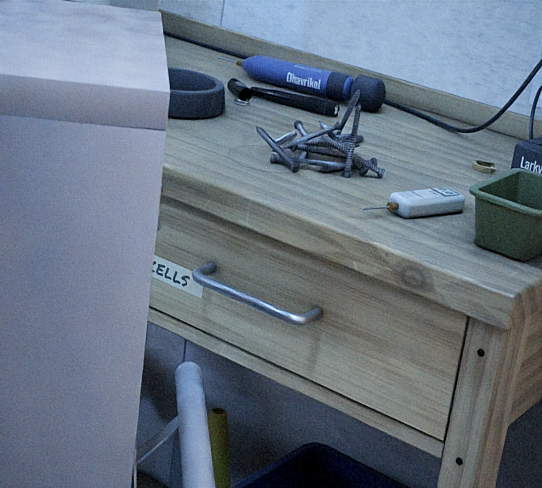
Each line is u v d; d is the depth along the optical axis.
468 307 1.099
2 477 0.862
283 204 1.212
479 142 1.542
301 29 1.764
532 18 1.554
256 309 1.226
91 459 0.864
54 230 0.804
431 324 1.151
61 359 0.836
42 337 0.829
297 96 1.566
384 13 1.679
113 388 0.847
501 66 1.592
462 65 1.625
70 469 0.865
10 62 0.793
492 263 1.138
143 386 2.102
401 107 1.641
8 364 0.833
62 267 0.813
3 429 0.849
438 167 1.411
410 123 1.583
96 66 0.815
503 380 1.140
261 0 1.796
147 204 0.804
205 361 2.004
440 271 1.109
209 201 1.254
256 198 1.220
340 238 1.166
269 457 1.963
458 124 1.613
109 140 0.787
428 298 1.122
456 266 1.118
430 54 1.649
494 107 1.598
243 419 1.980
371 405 1.211
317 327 1.231
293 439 1.926
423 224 1.215
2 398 0.841
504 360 1.126
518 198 1.242
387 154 1.432
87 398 0.848
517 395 1.255
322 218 1.190
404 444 1.802
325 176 1.318
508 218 1.141
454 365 1.145
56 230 0.804
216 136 1.403
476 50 1.608
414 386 1.176
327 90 1.622
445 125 1.577
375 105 1.596
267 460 1.967
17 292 0.816
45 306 0.821
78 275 0.816
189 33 1.873
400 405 1.190
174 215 1.316
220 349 1.317
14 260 0.808
